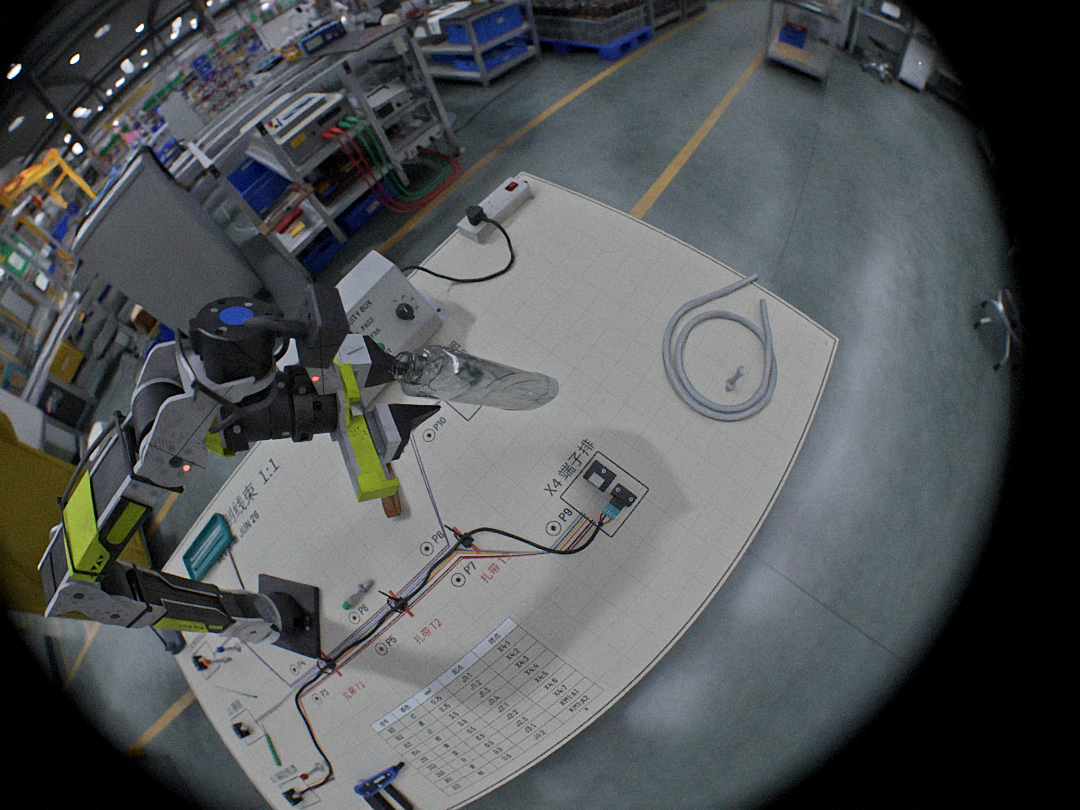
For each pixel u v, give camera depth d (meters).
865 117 1.761
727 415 0.494
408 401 0.660
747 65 2.391
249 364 0.228
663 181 1.868
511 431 0.590
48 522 0.856
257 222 1.682
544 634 0.427
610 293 0.658
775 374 0.494
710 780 0.524
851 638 0.622
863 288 1.243
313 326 0.228
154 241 1.464
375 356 0.353
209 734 0.907
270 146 1.500
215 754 0.832
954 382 0.831
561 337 0.643
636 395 0.563
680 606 0.394
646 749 0.698
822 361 0.482
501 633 0.441
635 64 2.642
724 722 0.662
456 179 2.281
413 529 0.550
